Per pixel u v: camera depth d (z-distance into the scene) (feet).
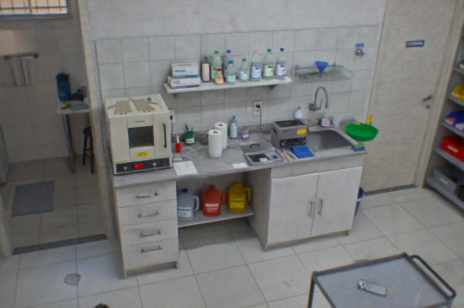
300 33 12.498
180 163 11.700
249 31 12.066
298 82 13.167
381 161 15.855
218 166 11.615
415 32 13.901
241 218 14.736
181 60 11.827
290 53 12.677
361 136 13.245
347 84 13.706
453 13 14.009
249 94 12.863
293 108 13.511
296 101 13.433
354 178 12.968
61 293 11.685
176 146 12.133
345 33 12.915
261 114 13.272
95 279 12.155
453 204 15.743
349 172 12.809
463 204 15.033
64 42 16.216
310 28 12.557
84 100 16.751
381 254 13.325
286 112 13.499
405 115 15.252
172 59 11.743
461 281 12.409
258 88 12.864
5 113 16.695
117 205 11.047
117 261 12.798
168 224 11.736
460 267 12.907
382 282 8.496
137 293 11.746
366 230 14.327
